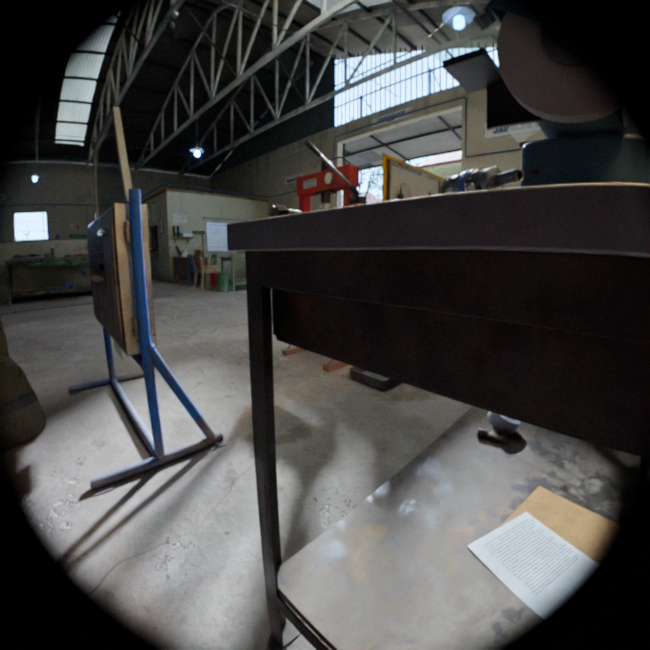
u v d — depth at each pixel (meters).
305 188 2.513
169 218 8.924
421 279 0.274
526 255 0.212
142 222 1.099
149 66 7.603
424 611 0.520
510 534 0.676
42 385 1.912
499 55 0.277
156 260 10.102
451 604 0.529
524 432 1.120
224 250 10.280
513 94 0.276
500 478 0.882
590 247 0.168
